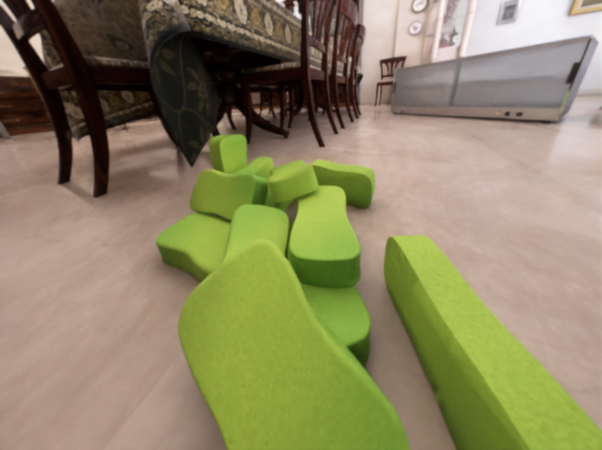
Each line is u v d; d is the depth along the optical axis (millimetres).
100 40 816
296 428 113
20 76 2656
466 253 303
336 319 189
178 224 358
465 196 458
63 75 568
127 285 289
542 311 221
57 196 614
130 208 510
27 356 212
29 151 1404
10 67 2813
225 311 145
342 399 122
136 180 702
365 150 868
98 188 589
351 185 434
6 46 2769
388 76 3484
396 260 223
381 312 231
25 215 511
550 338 197
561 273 262
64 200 583
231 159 497
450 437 146
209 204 377
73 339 225
